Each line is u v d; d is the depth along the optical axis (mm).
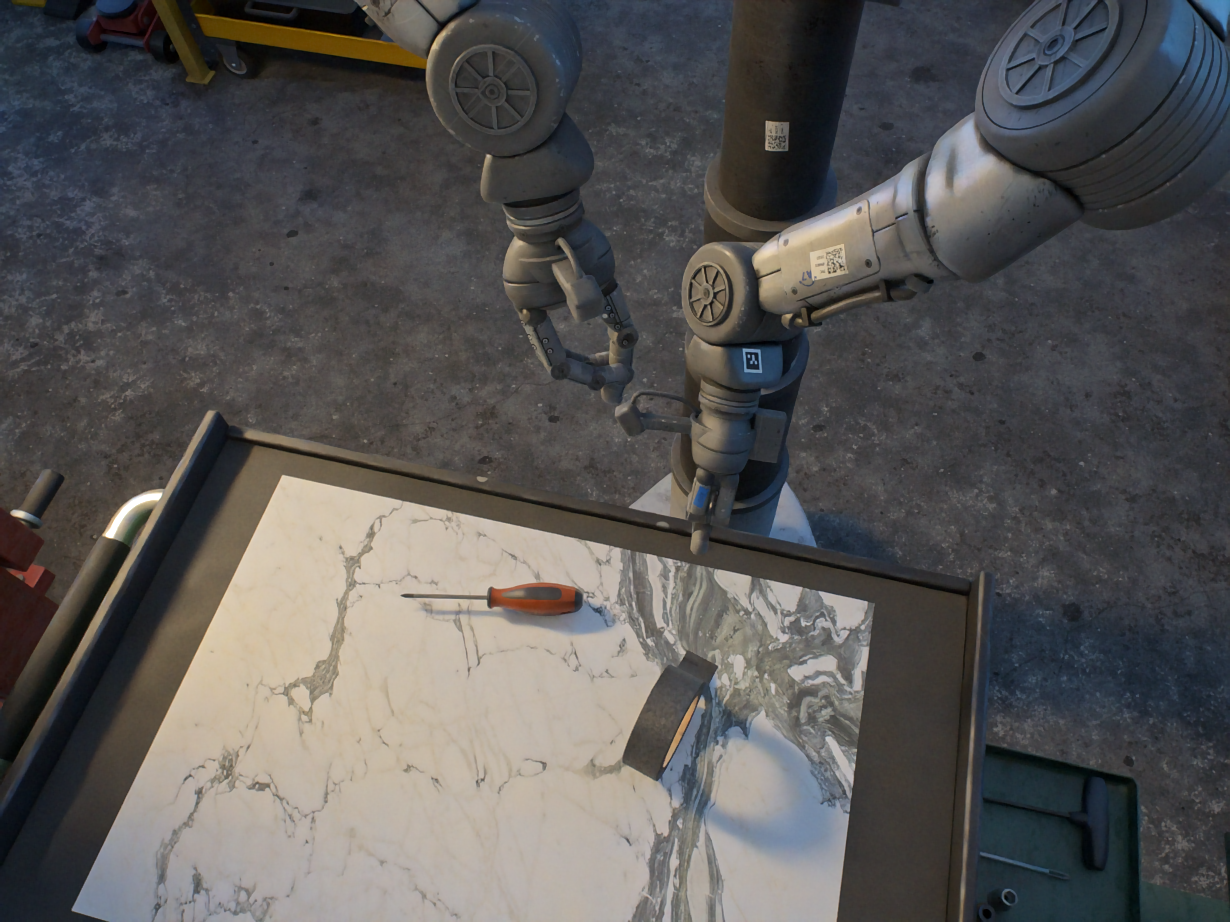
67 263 2228
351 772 707
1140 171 382
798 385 1037
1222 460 1902
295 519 814
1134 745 1627
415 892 665
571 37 419
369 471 837
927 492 1882
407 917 657
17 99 2522
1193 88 364
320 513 816
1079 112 364
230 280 2191
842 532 1840
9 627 1035
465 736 718
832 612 762
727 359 563
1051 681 1685
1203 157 380
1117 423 1951
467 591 777
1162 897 1502
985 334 2072
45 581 1801
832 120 726
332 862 676
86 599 846
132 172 2378
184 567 794
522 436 1964
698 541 646
